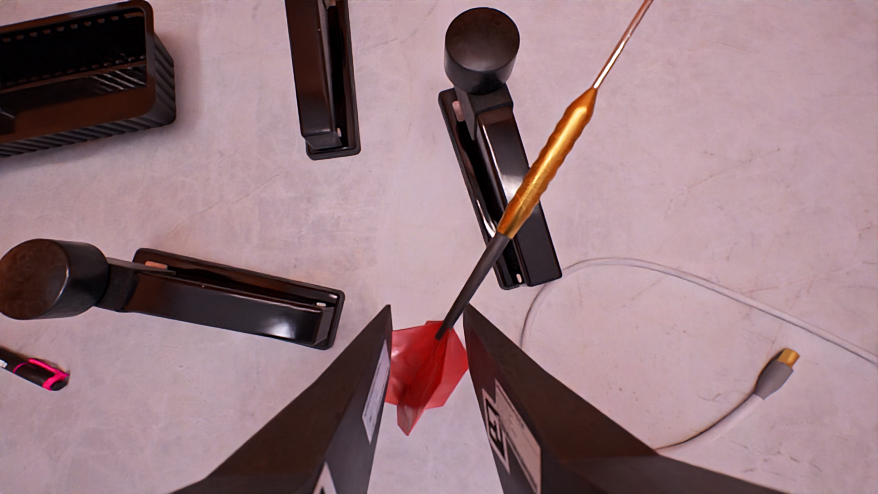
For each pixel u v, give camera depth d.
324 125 0.237
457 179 0.273
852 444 0.226
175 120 0.294
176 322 0.261
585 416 0.052
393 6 0.306
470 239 0.263
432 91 0.288
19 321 0.266
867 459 0.224
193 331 0.259
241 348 0.255
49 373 0.252
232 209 0.276
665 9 0.294
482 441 0.236
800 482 0.224
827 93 0.273
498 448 0.070
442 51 0.295
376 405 0.075
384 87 0.291
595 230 0.260
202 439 0.244
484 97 0.213
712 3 0.293
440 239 0.264
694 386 0.237
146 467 0.242
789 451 0.227
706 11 0.292
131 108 0.297
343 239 0.268
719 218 0.258
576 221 0.262
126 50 0.294
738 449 0.229
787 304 0.245
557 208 0.265
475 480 0.232
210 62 0.303
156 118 0.272
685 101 0.277
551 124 0.278
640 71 0.284
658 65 0.284
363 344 0.076
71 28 0.271
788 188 0.260
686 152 0.269
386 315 0.091
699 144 0.270
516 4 0.301
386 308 0.095
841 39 0.281
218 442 0.243
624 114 0.277
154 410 0.249
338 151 0.274
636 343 0.244
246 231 0.272
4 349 0.263
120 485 0.241
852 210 0.255
